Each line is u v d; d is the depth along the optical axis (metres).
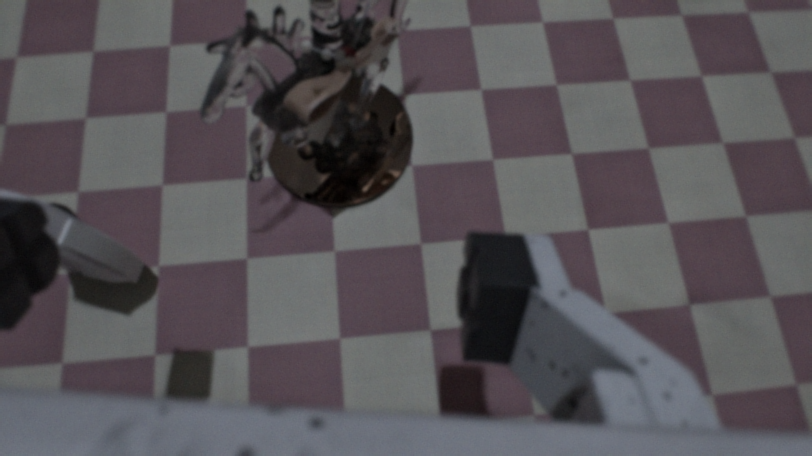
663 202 0.212
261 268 0.199
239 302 0.195
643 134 0.222
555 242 0.206
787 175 0.218
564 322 0.076
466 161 0.216
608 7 0.242
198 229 0.203
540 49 0.234
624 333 0.072
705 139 0.222
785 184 0.217
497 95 0.226
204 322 0.193
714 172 0.217
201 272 0.198
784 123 0.226
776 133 0.224
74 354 0.188
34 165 0.210
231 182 0.210
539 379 0.084
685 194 0.214
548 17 0.239
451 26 0.236
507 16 0.239
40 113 0.217
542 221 0.208
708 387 0.190
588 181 0.214
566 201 0.211
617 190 0.213
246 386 0.186
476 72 0.229
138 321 0.192
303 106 0.148
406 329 0.194
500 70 0.230
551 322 0.078
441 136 0.219
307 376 0.188
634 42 0.236
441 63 0.230
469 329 0.087
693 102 0.227
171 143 0.214
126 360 0.188
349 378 0.188
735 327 0.197
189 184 0.209
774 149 0.222
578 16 0.240
